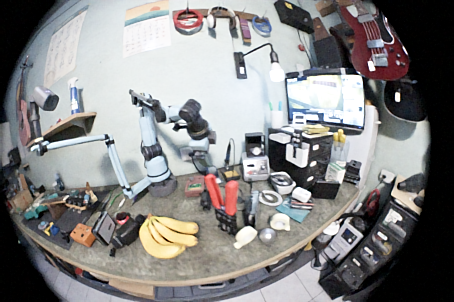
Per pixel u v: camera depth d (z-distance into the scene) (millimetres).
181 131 687
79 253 168
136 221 317
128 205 480
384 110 282
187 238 262
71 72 392
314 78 526
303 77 582
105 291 312
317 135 382
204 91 650
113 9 319
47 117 396
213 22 440
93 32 346
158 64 555
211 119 701
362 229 303
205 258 254
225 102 689
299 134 394
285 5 438
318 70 511
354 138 442
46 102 102
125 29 421
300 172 440
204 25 524
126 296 357
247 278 409
